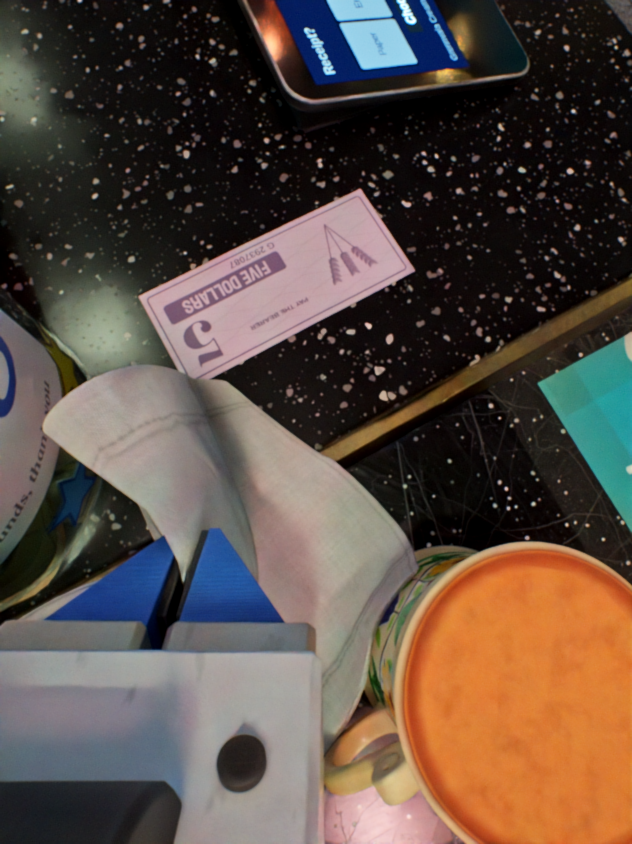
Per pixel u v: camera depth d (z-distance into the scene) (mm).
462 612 164
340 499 269
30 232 337
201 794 64
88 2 381
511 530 273
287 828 61
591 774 155
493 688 159
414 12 360
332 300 336
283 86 316
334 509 268
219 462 181
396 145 367
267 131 364
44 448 208
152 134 359
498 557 169
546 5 404
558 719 158
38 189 344
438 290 342
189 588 118
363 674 229
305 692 75
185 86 369
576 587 167
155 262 336
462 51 360
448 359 332
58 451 221
